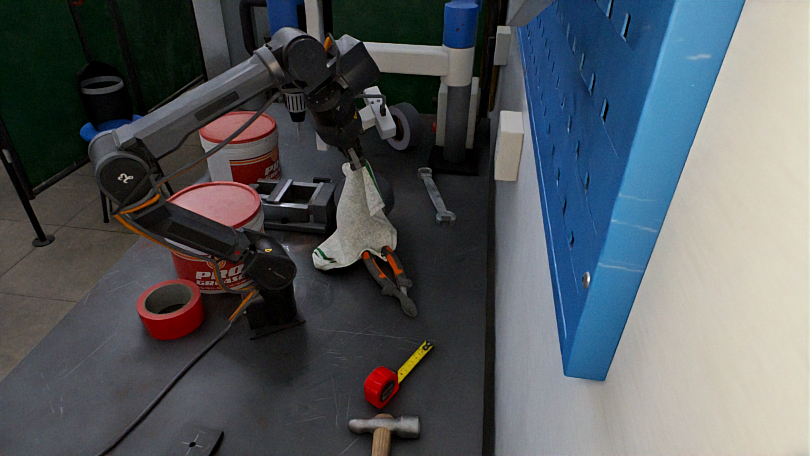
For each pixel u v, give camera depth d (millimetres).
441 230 1162
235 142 1201
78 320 913
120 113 2558
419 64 972
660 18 175
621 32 226
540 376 446
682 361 179
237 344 873
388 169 1396
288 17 952
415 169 1399
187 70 3620
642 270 221
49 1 2317
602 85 249
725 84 168
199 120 660
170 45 3391
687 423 171
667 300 197
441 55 956
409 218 1200
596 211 238
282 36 689
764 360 133
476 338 893
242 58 3681
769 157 140
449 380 818
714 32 166
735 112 160
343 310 945
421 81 1768
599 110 251
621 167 202
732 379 147
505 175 823
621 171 201
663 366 194
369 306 954
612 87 231
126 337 882
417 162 1433
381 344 878
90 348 860
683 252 187
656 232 210
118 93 2512
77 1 2578
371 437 733
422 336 895
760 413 132
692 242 181
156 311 927
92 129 2461
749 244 145
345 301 964
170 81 3432
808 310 118
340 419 756
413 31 1679
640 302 225
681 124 184
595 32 276
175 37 3438
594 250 230
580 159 282
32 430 734
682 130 185
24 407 765
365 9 1663
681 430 175
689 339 176
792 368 122
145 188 647
